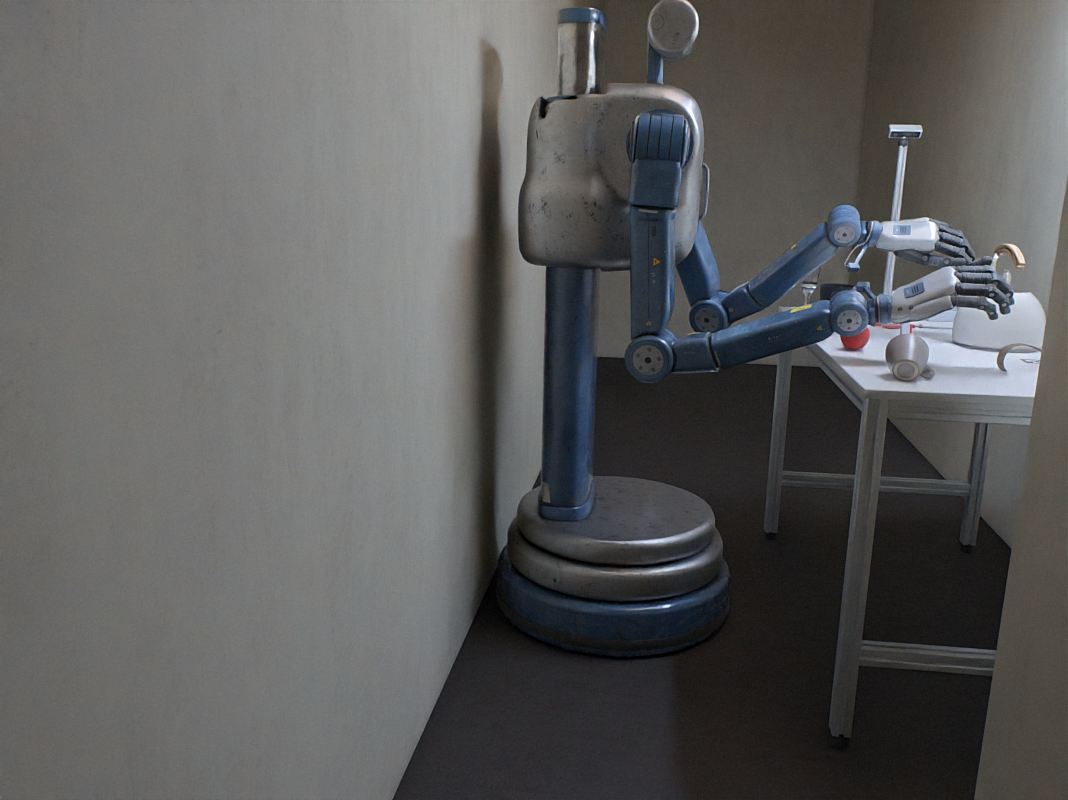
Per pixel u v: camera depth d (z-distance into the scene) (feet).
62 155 2.179
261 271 3.290
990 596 8.377
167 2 2.594
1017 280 9.673
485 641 7.358
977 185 11.079
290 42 3.436
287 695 3.736
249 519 3.297
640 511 7.729
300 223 3.618
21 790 2.151
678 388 16.734
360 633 4.653
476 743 6.018
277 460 3.516
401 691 5.506
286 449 3.596
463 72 6.284
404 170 5.004
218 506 3.056
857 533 5.702
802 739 6.138
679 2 6.609
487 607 7.948
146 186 2.537
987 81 10.917
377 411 4.744
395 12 4.698
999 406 5.422
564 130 6.680
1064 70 8.780
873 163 16.784
